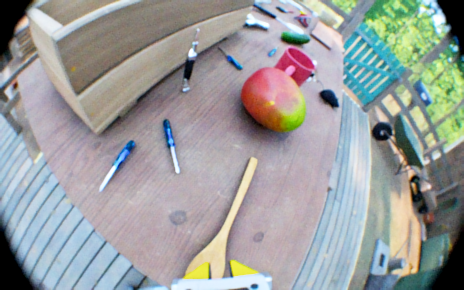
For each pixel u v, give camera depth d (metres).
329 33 0.985
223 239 0.209
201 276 0.122
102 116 0.192
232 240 0.225
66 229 0.592
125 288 0.557
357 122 2.112
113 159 0.217
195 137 0.280
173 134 0.269
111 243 0.166
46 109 0.193
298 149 0.346
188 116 0.293
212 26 0.314
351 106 2.265
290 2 1.159
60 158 0.180
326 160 0.363
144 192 0.215
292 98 0.248
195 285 0.092
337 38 1.106
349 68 2.150
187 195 0.234
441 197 1.889
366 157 1.829
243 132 0.317
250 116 0.340
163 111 0.280
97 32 0.109
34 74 0.198
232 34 0.461
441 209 1.736
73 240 0.586
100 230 0.167
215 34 0.354
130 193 0.206
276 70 0.274
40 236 0.473
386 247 1.248
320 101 0.467
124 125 0.245
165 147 0.254
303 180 0.315
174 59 0.281
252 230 0.241
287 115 0.244
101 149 0.215
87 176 0.190
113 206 0.189
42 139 0.173
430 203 1.726
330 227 1.180
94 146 0.212
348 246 1.150
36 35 0.091
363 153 1.827
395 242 1.389
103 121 0.203
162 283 0.165
